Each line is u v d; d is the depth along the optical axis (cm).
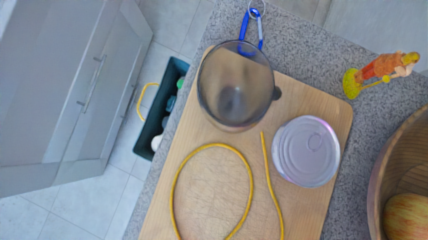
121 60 108.4
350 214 35.1
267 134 34.2
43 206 122.5
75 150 93.7
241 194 33.3
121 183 124.0
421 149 34.0
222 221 32.9
